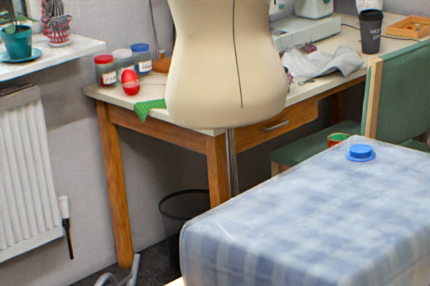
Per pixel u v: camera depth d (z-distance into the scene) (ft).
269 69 9.023
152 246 13.540
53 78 11.538
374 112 10.782
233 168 9.623
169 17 12.527
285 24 12.949
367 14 12.204
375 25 12.253
